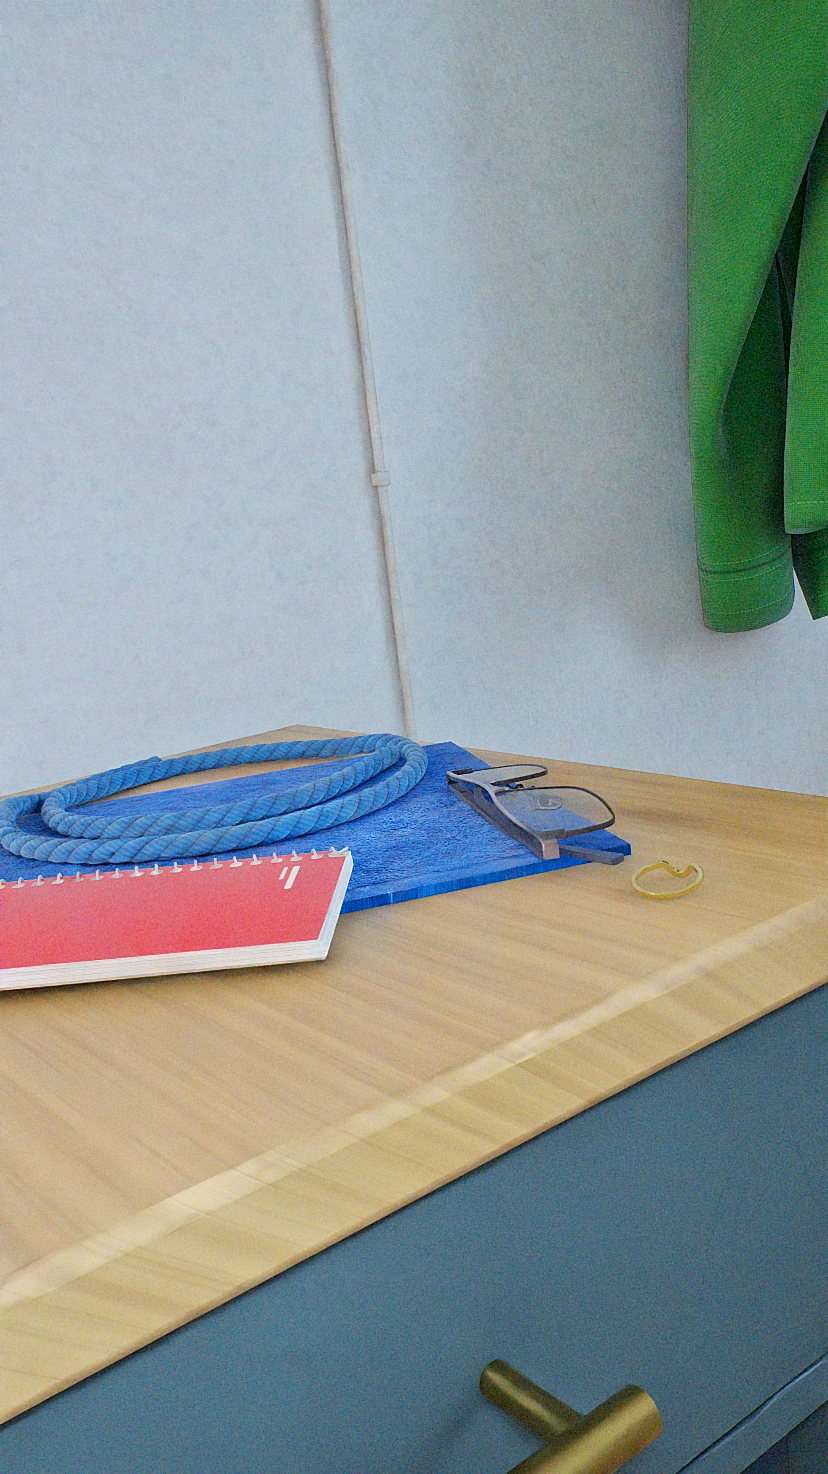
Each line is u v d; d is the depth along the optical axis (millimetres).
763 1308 374
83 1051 308
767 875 373
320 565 728
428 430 766
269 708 715
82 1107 279
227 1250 242
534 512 821
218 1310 263
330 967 342
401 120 737
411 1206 292
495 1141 281
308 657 728
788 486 799
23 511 624
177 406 668
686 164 878
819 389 781
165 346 661
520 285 799
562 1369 326
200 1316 261
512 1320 314
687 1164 349
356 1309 285
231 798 532
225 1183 243
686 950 325
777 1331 379
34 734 636
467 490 787
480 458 791
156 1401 256
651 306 869
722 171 783
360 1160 259
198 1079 285
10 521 620
